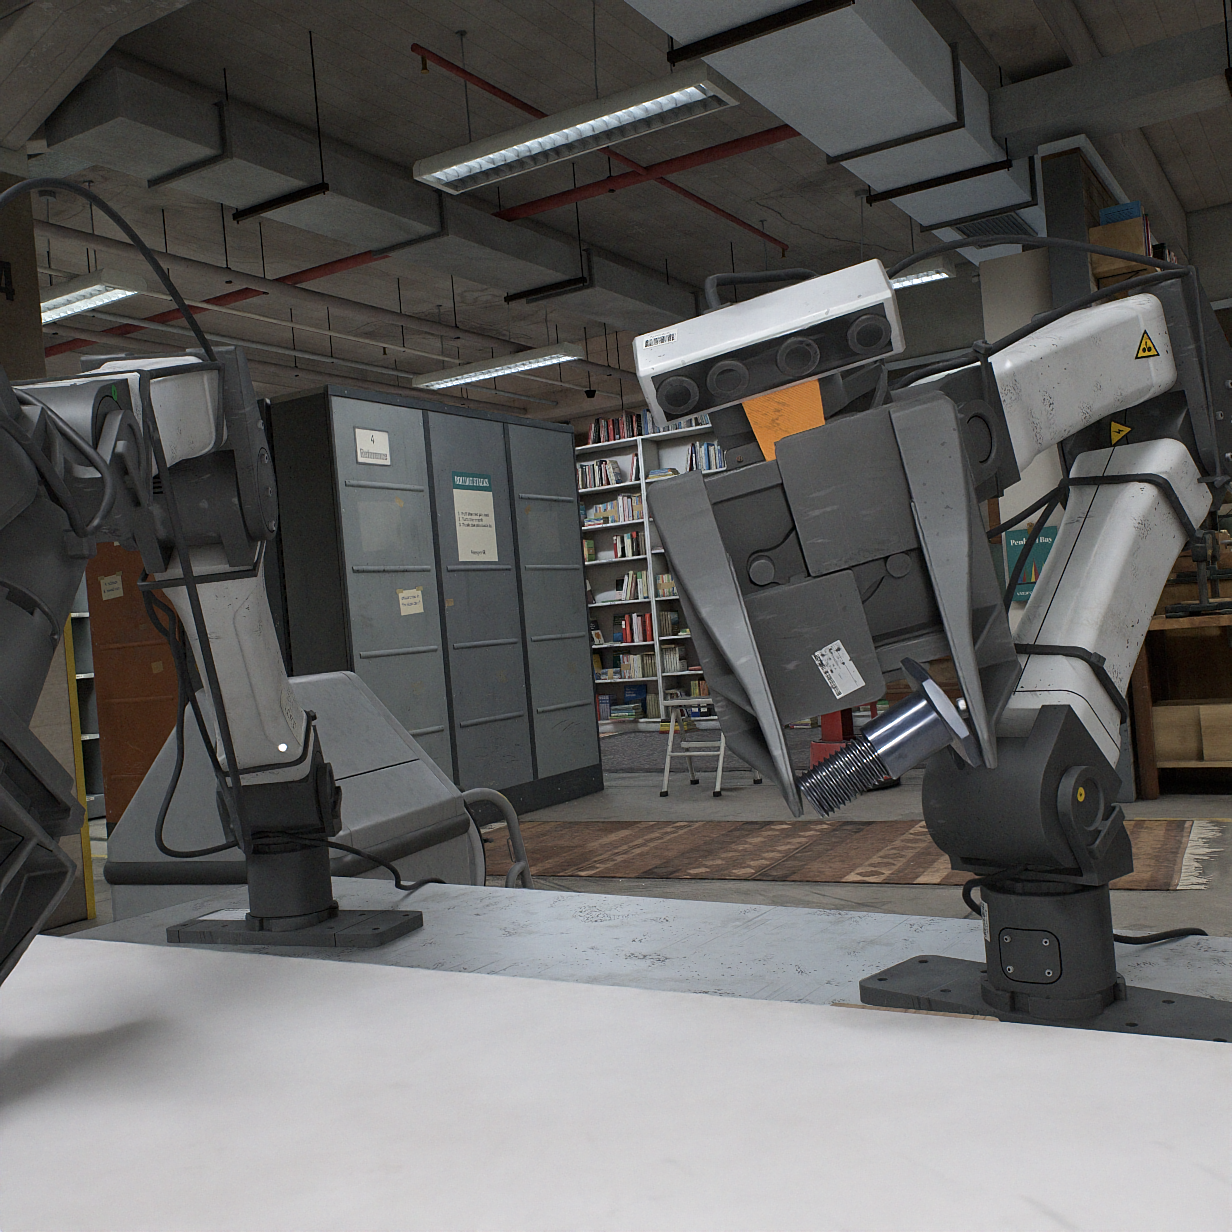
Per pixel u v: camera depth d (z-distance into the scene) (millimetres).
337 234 5567
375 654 5264
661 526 426
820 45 3949
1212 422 689
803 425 435
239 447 752
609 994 487
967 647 384
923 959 722
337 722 1749
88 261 7077
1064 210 5026
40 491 485
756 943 825
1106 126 5112
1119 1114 338
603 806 6120
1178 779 5470
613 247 8095
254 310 8862
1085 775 593
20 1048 483
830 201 7549
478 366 8828
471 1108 382
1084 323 658
